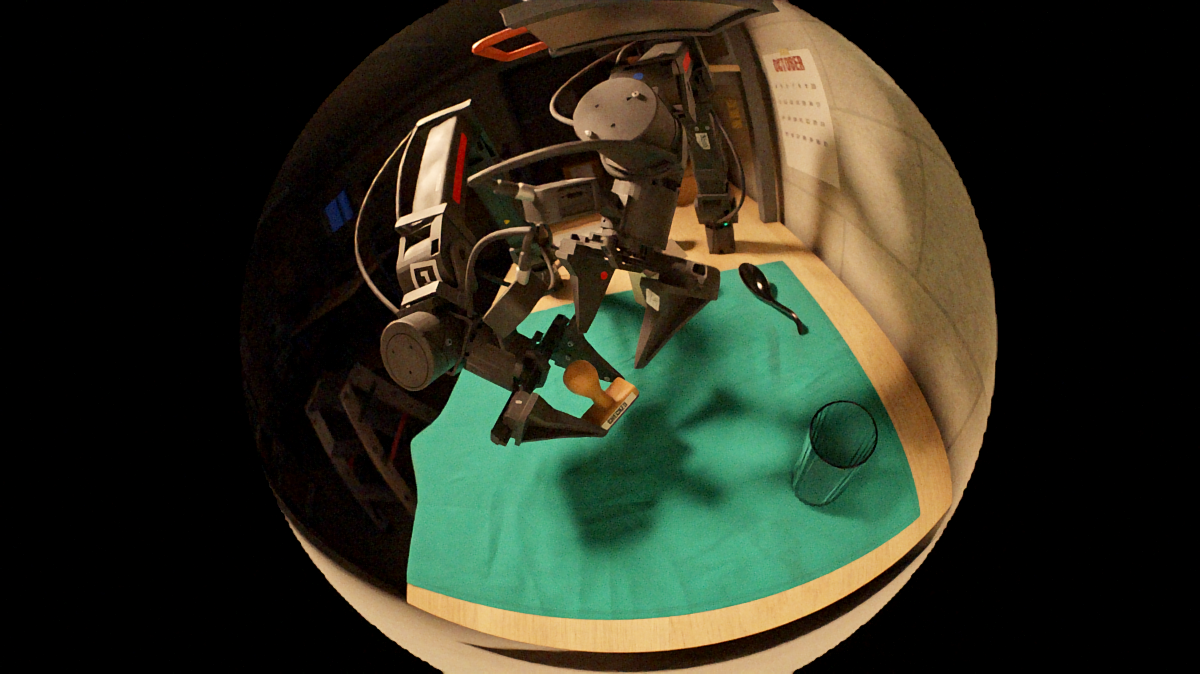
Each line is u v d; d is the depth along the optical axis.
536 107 2.875
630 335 0.525
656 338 0.273
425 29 0.821
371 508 1.123
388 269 3.565
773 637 0.260
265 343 2.161
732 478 0.310
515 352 0.298
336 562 0.359
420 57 1.422
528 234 0.223
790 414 0.346
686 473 0.329
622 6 0.137
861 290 0.453
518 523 0.322
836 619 0.170
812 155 0.468
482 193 0.474
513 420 0.261
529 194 0.205
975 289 0.144
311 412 0.940
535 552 0.291
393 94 2.007
